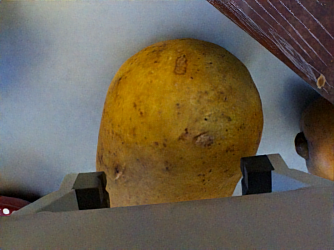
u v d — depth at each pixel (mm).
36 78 237
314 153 213
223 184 190
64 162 263
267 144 254
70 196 154
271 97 240
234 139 175
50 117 249
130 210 119
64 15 221
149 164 178
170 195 186
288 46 133
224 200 118
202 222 109
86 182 160
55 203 147
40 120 250
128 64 191
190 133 170
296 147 225
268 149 256
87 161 262
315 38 132
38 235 111
